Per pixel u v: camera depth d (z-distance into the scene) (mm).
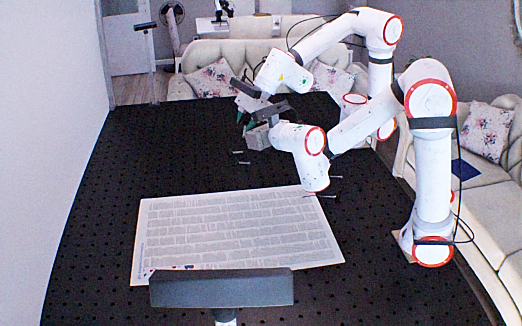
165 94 4521
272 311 966
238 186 1441
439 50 3475
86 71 1612
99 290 1006
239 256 1138
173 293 300
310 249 1162
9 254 785
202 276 305
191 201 1362
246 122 1219
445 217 888
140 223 1255
